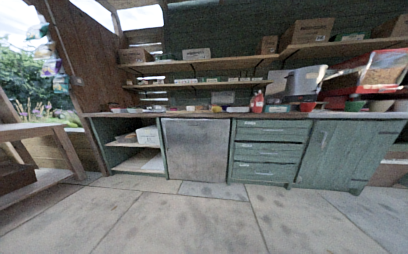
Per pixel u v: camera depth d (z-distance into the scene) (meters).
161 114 0.772
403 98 0.747
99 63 0.992
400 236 0.570
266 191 0.883
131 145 0.973
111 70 1.106
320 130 0.683
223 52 1.171
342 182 0.783
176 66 1.123
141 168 1.063
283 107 0.719
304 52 0.971
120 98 1.218
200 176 0.943
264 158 0.798
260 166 0.825
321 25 0.844
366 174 0.741
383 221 0.645
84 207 0.752
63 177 0.919
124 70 1.261
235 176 0.886
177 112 0.803
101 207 0.751
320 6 0.964
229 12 1.054
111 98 1.114
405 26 0.787
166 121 0.807
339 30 0.999
